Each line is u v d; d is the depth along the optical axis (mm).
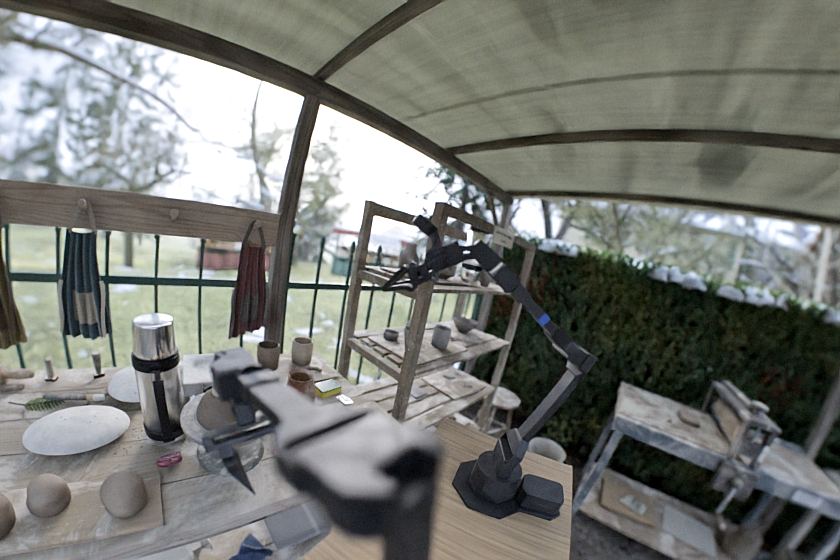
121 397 471
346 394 878
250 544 677
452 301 8267
